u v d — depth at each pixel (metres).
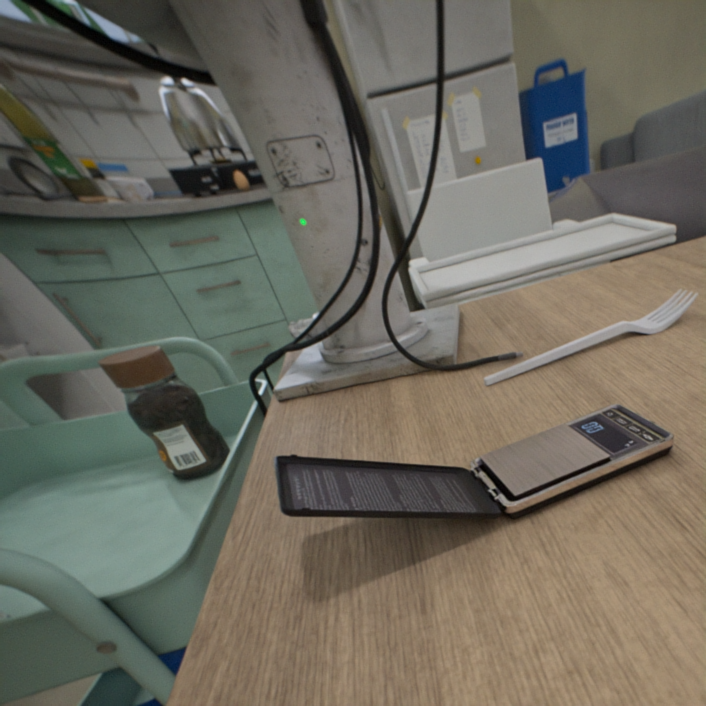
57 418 1.921
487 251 0.947
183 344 0.649
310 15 0.433
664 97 2.640
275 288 2.179
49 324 2.110
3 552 0.323
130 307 2.113
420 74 1.909
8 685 0.387
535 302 0.650
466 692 0.216
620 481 0.313
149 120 2.305
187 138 1.975
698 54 2.605
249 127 0.461
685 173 1.649
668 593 0.237
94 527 0.587
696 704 0.193
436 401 0.465
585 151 2.414
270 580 0.302
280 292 2.191
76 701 1.304
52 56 2.229
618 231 0.897
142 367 0.566
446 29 1.879
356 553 0.307
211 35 0.432
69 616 0.343
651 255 0.720
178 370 2.265
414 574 0.282
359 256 0.513
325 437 0.448
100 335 2.146
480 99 1.977
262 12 0.423
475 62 1.929
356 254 0.499
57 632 0.370
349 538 0.321
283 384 0.541
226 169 1.992
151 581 0.364
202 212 2.002
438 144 0.409
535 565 0.269
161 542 0.535
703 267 0.628
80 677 0.396
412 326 0.587
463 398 0.459
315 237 0.497
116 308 2.108
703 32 2.577
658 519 0.279
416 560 0.291
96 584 0.496
